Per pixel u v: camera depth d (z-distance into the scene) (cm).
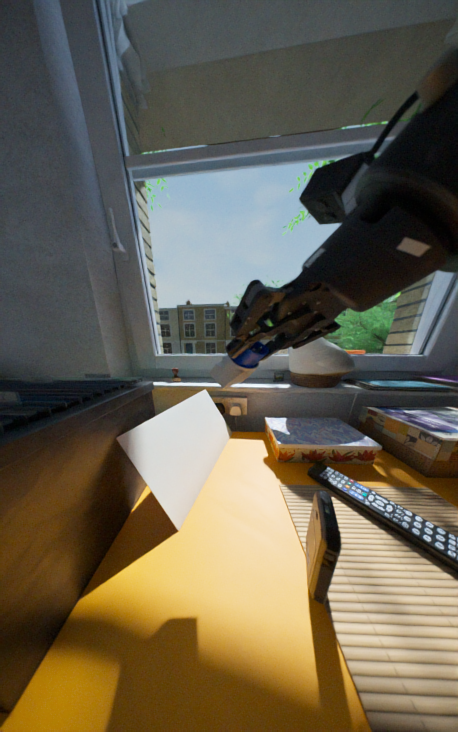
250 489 30.4
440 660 13.5
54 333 59.7
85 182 50.7
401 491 29.6
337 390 52.4
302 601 16.9
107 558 20.4
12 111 43.1
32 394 20.1
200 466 32.9
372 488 30.2
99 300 56.8
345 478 30.5
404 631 14.9
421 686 12.5
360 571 18.9
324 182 12.1
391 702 11.9
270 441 44.3
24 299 57.2
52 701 12.1
